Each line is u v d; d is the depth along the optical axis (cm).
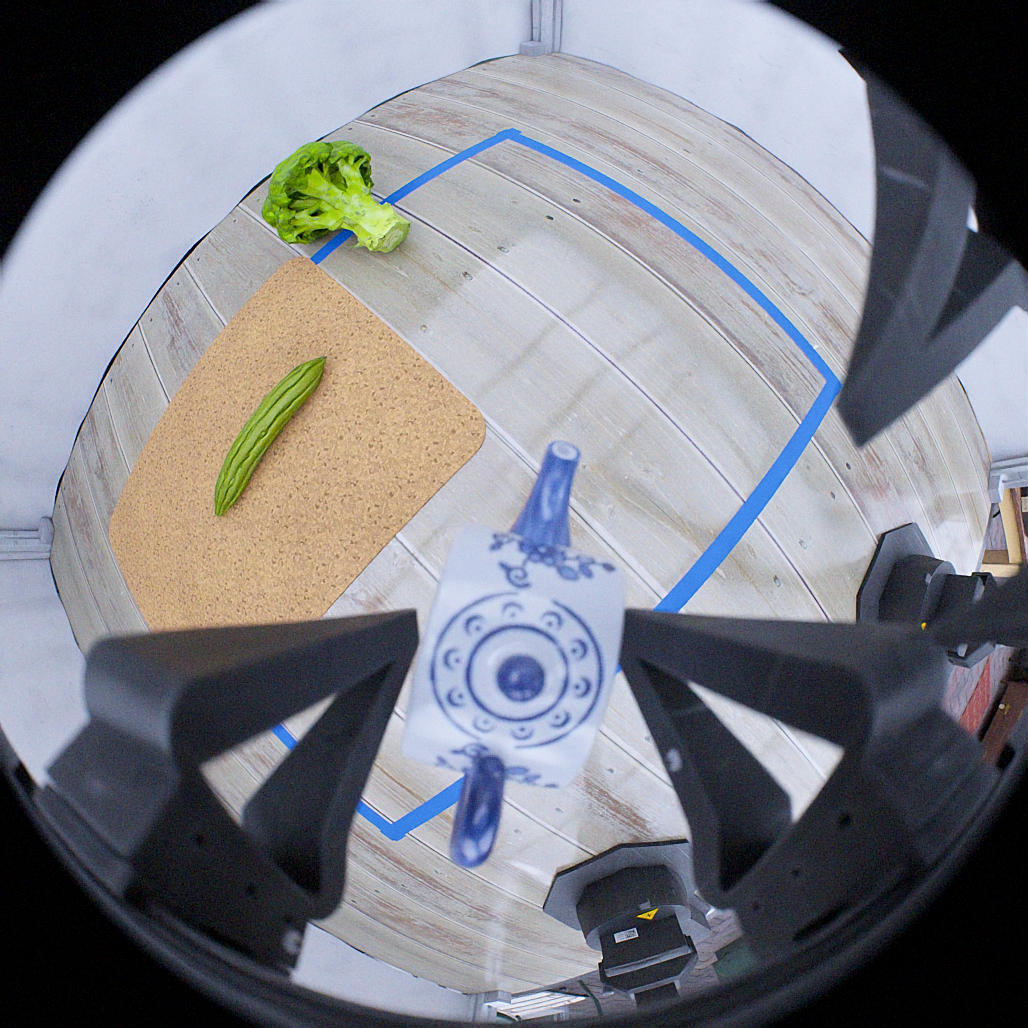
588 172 35.3
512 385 34.6
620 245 34.9
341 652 5.7
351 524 34.3
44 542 33.9
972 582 19.7
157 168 18.1
